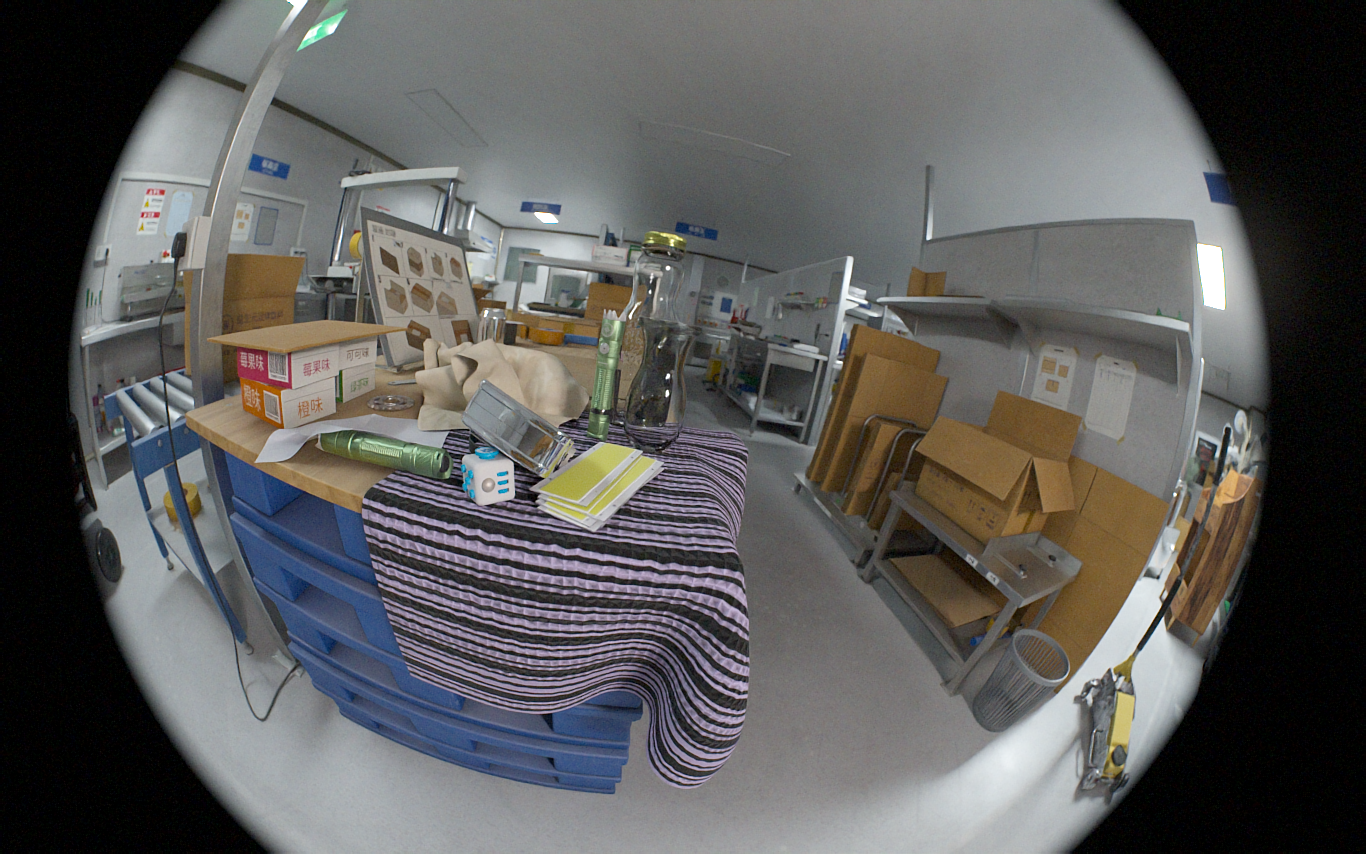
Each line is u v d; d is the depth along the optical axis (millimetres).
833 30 946
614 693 328
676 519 293
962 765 407
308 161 1649
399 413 388
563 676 259
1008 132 1020
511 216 5890
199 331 237
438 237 771
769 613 1114
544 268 7149
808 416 3282
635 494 324
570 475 308
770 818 400
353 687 318
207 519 407
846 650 937
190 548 238
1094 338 765
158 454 178
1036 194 1360
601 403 424
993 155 1292
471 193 4420
